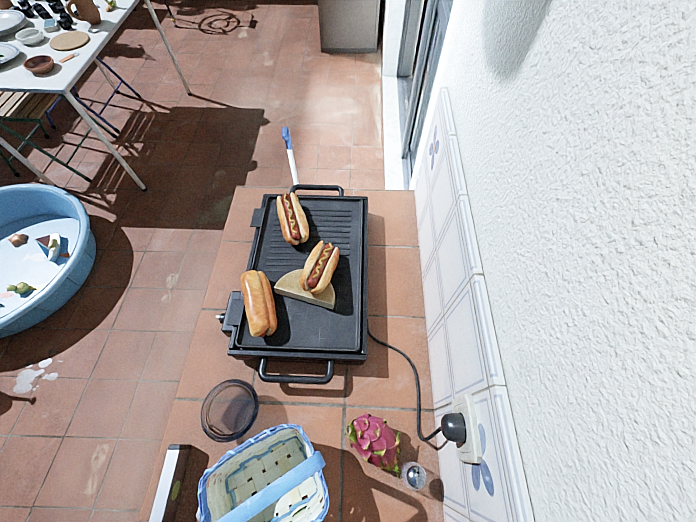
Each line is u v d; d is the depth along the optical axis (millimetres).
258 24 3278
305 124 2483
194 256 1888
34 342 1642
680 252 188
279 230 816
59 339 1648
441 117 672
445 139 635
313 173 2218
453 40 662
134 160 2302
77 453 1394
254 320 638
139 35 3183
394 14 2409
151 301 1746
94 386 1530
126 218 2037
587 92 268
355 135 2412
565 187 290
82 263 1764
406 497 588
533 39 355
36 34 1708
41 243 1807
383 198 950
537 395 324
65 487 1335
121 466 1367
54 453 1396
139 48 3063
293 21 3301
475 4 542
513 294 377
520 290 362
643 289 210
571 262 279
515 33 397
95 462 1376
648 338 206
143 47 3071
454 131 615
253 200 952
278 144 2372
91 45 1671
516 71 390
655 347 201
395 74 2786
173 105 2620
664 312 196
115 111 2586
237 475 598
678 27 195
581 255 267
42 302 1613
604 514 238
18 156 1940
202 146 2370
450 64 677
